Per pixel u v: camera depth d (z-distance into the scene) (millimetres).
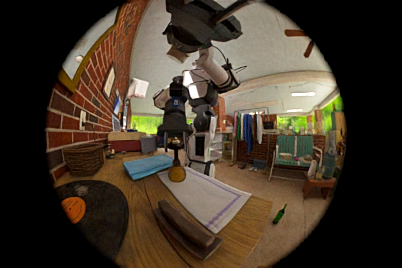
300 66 552
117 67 602
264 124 1516
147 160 334
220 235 69
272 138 1653
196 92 539
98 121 470
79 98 154
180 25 64
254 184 1146
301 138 955
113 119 973
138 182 206
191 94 556
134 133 599
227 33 57
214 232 76
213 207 133
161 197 161
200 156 587
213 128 554
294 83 1240
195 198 164
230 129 2353
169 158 382
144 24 398
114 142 492
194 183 230
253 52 964
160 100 376
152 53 1114
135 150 606
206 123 568
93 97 312
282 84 1606
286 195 603
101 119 531
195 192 187
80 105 179
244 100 3684
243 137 1892
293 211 298
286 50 472
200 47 128
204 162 526
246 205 123
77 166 96
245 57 1177
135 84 1038
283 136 1346
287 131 1589
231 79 303
